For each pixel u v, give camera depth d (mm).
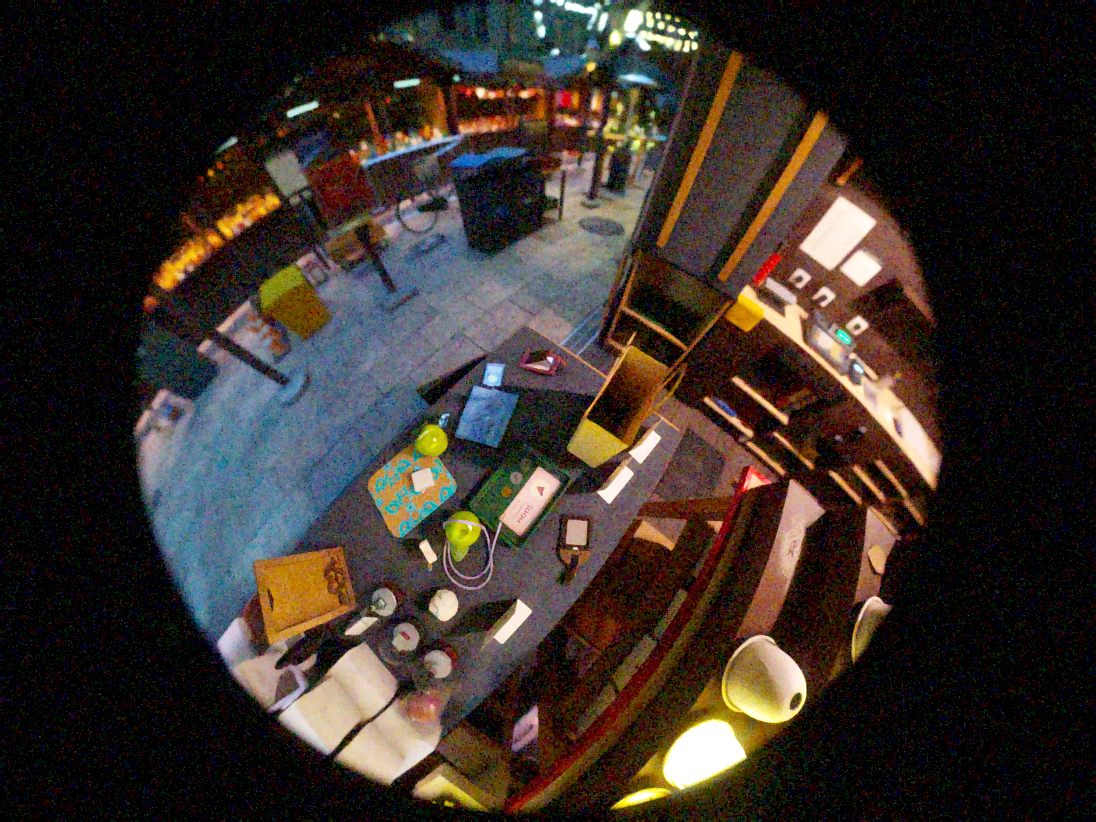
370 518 455
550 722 286
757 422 1352
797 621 187
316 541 416
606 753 167
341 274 2448
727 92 344
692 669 205
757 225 581
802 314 858
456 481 504
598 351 1805
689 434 1485
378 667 297
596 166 2707
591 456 466
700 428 1515
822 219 560
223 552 950
